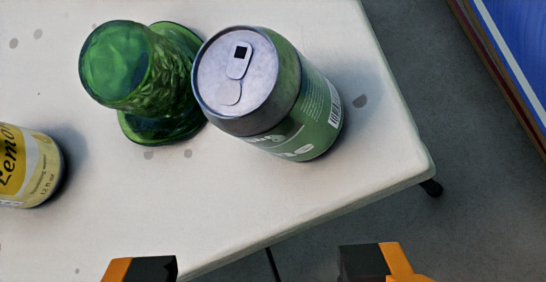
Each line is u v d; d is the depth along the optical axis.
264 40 0.321
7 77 0.554
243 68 0.320
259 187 0.435
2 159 0.439
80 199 0.496
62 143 0.515
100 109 0.506
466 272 1.061
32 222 0.510
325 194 0.414
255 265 1.219
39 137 0.485
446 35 1.157
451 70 1.140
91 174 0.497
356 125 0.415
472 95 1.116
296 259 1.187
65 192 0.503
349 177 0.409
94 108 0.509
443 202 1.098
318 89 0.354
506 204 1.058
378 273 0.124
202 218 0.448
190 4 0.491
